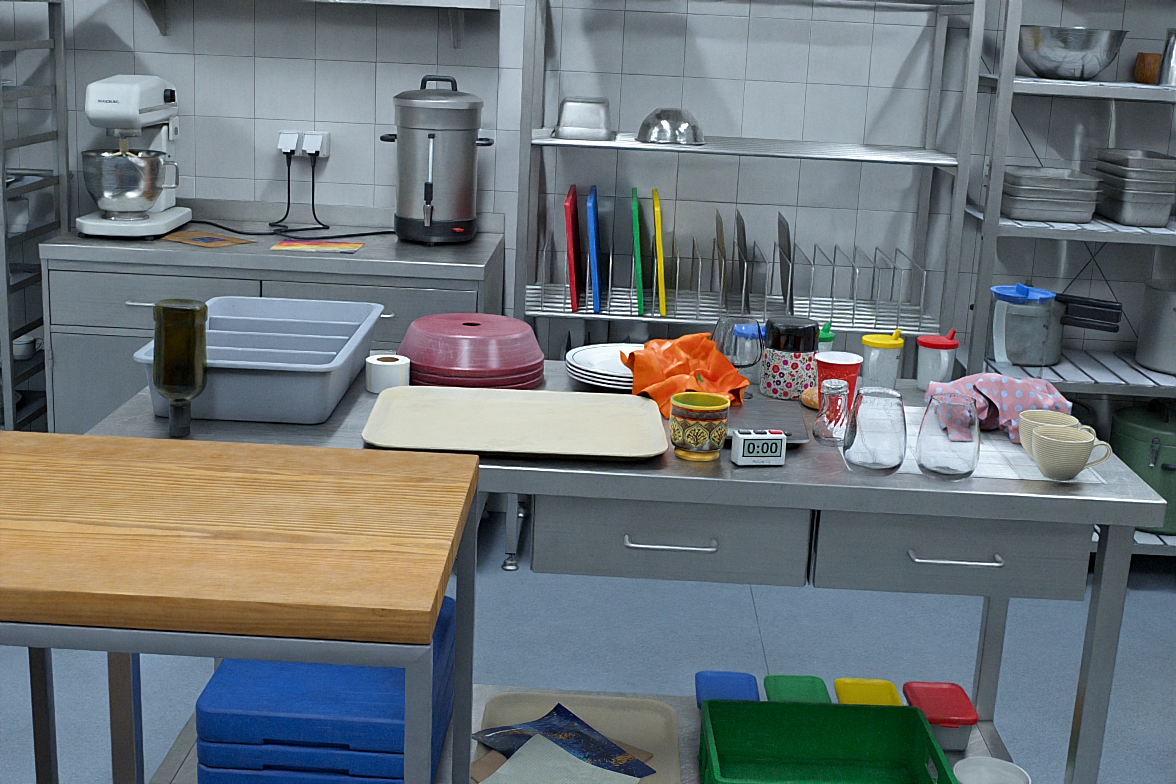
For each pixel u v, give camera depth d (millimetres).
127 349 3926
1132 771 3156
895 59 4267
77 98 4360
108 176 3918
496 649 3627
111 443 1802
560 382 2646
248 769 2354
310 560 1454
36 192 4431
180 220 4165
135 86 3889
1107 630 2202
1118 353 4409
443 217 4082
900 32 4248
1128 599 4145
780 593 4075
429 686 1366
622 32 4271
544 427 2332
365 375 2528
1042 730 3330
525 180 3888
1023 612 4017
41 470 1686
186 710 3231
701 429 2188
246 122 4364
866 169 4345
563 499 2177
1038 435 2185
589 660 3591
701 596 4027
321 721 2324
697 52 4279
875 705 2653
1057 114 4291
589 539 2191
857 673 3588
